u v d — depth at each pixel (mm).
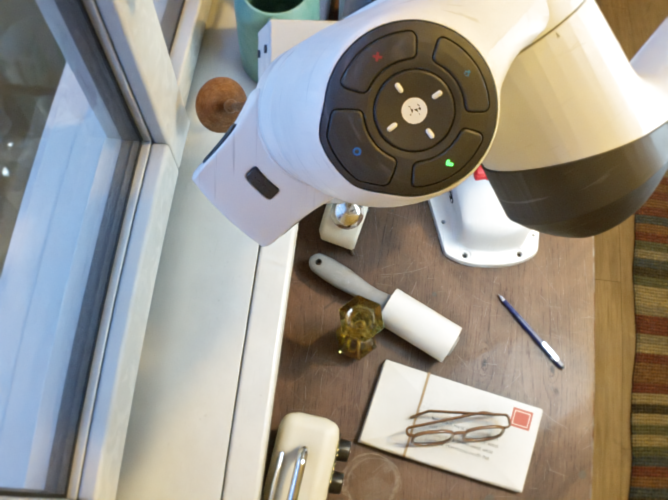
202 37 879
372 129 259
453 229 959
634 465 1663
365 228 969
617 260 1876
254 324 754
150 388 727
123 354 633
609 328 1805
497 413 838
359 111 256
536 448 862
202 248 785
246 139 389
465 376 896
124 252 668
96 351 631
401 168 264
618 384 1749
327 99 258
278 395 885
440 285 941
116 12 514
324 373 896
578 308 931
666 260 1868
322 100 260
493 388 891
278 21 434
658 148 320
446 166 265
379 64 251
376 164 264
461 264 952
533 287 941
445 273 947
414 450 849
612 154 312
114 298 651
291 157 311
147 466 697
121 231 675
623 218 337
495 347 911
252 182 396
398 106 257
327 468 735
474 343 912
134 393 724
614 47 314
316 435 743
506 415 836
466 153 264
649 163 317
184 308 759
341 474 799
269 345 746
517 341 914
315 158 277
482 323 922
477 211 898
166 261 779
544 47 297
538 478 848
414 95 256
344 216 842
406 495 841
